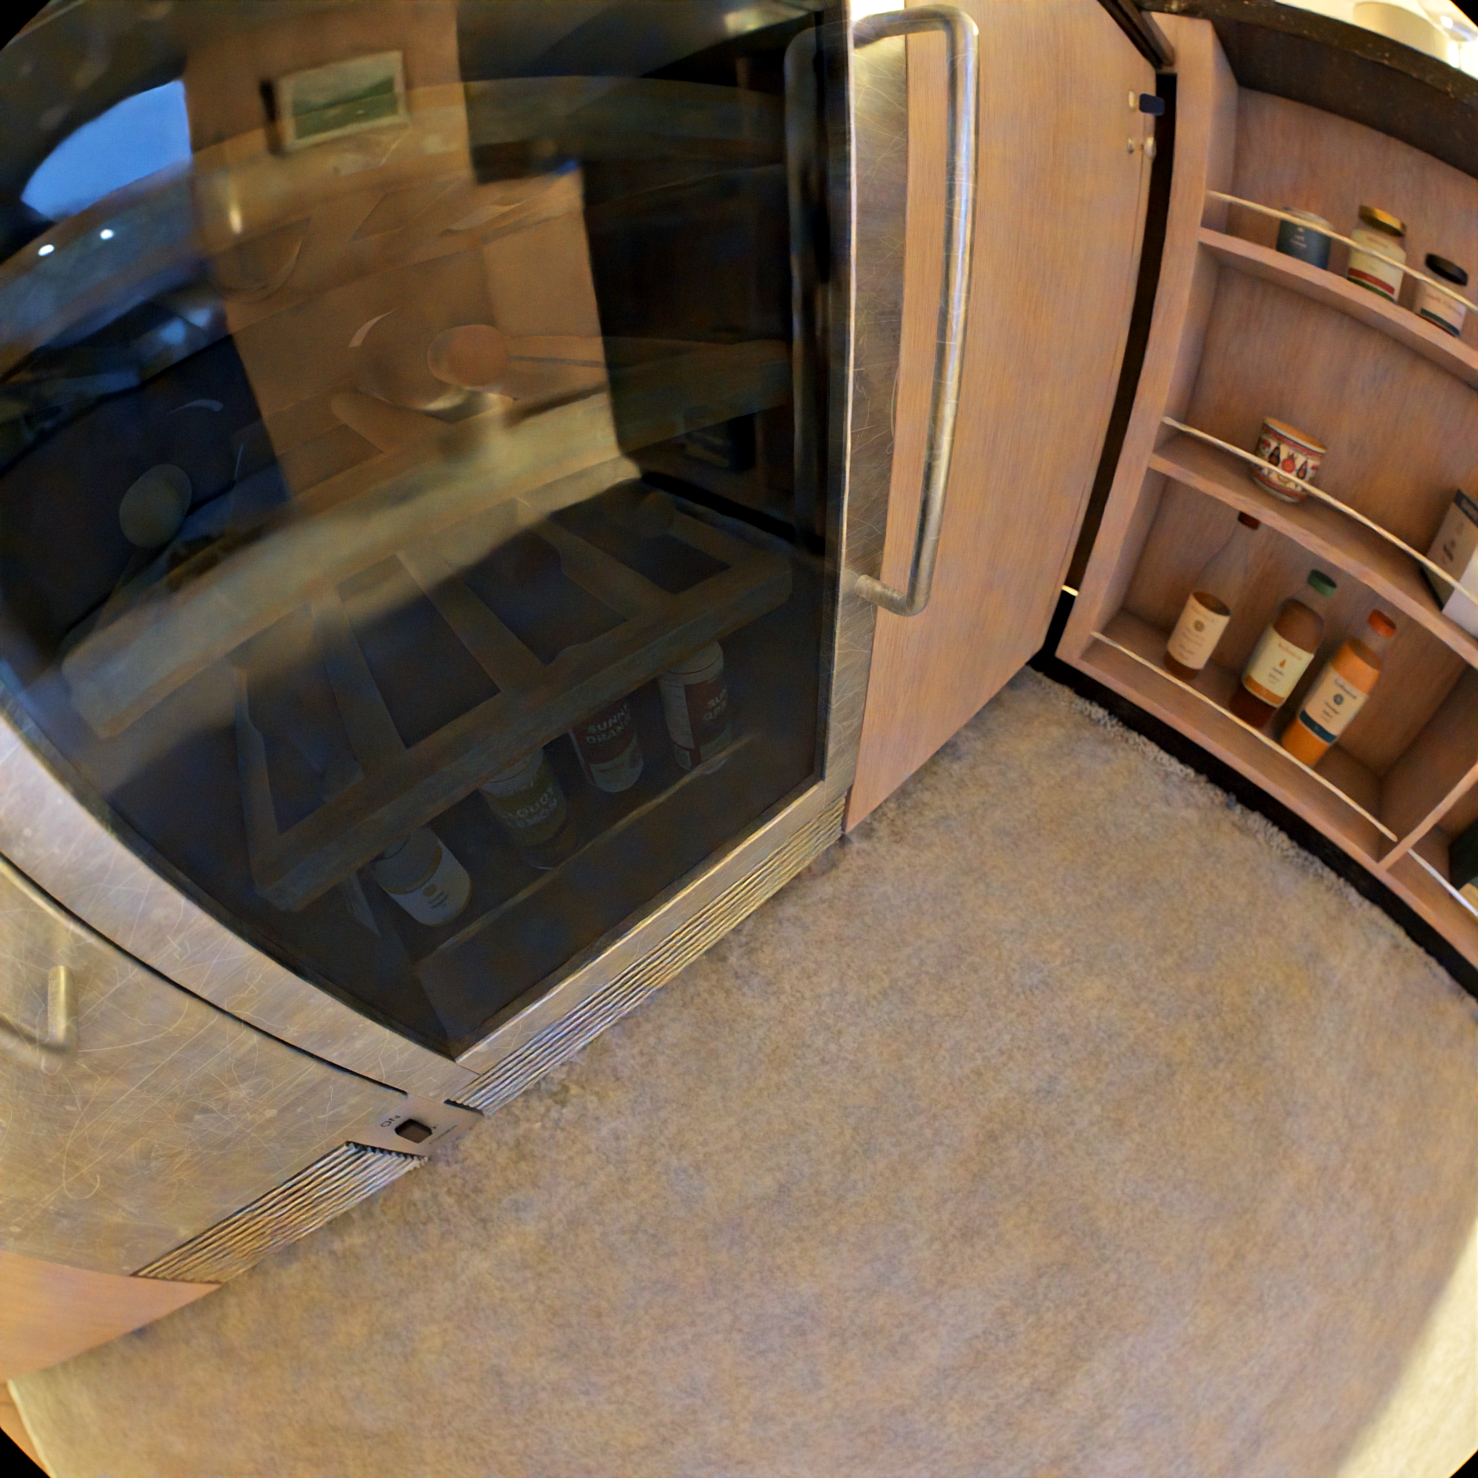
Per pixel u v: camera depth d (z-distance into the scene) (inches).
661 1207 16.50
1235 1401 6.61
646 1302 13.92
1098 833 26.32
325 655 12.56
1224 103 8.65
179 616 5.16
